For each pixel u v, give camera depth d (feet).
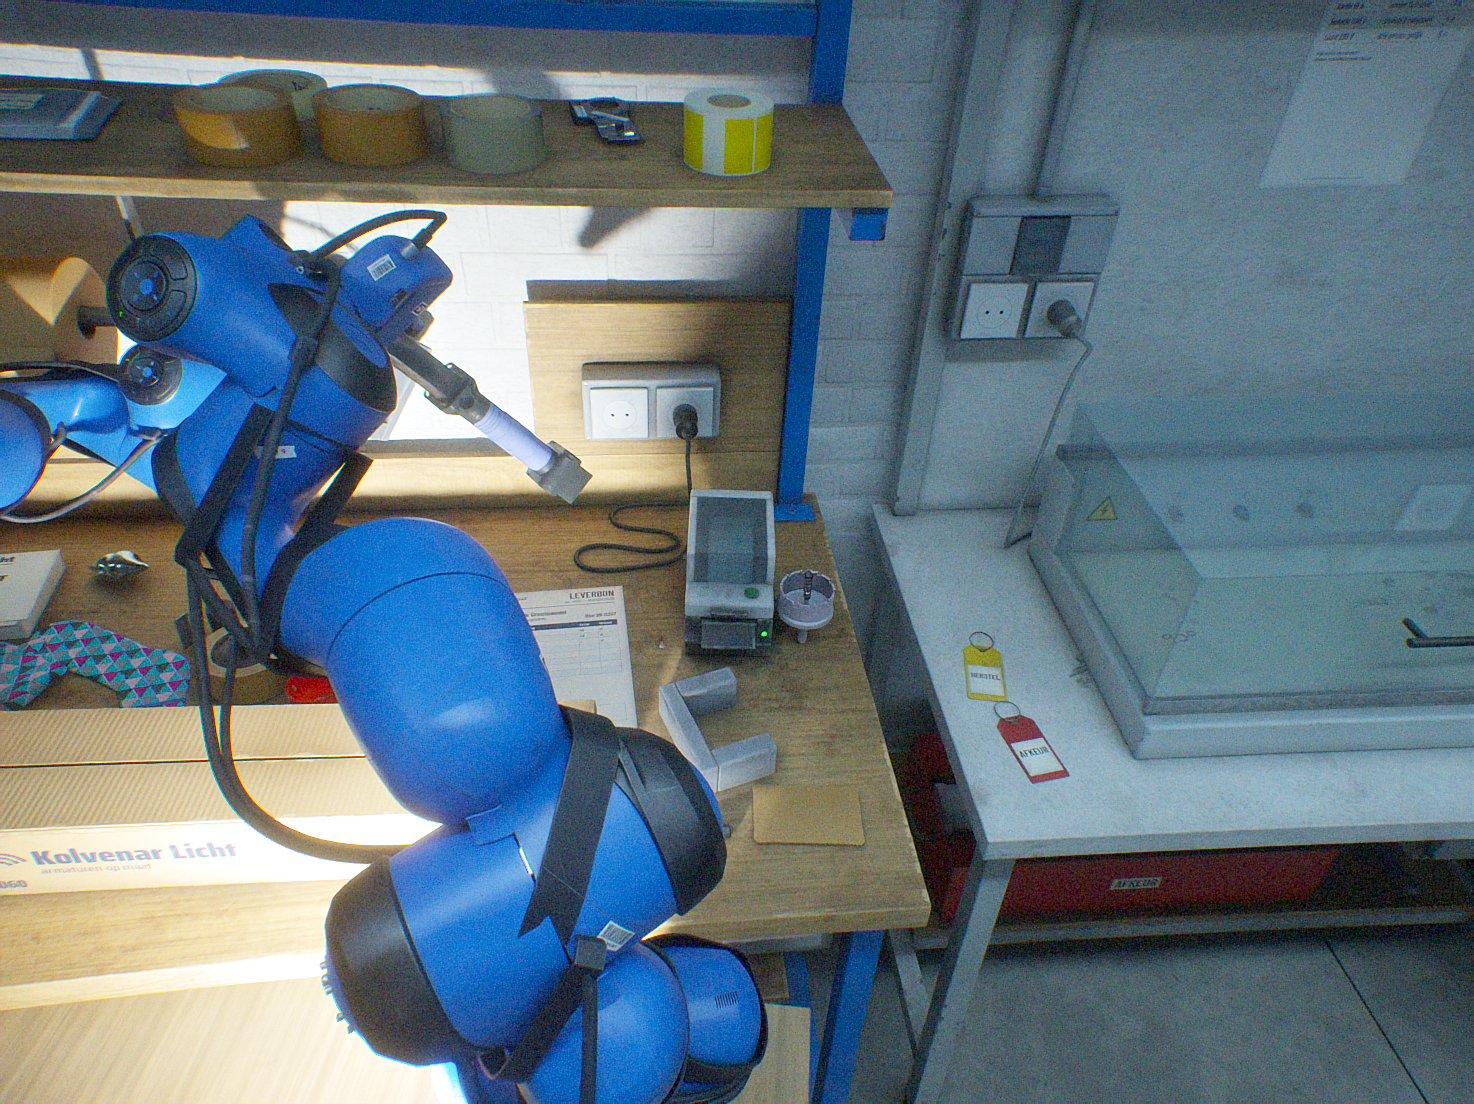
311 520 2.519
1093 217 4.748
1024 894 6.214
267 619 2.059
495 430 3.549
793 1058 3.845
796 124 4.204
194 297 2.236
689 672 4.705
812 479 5.953
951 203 4.764
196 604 2.279
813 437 5.777
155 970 3.555
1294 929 7.117
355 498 5.481
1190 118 4.699
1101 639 4.834
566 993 1.781
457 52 4.411
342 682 1.821
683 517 5.614
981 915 4.758
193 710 3.958
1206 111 4.688
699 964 2.768
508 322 5.169
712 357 5.176
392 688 1.739
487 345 5.246
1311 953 6.989
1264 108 4.710
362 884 1.798
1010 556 5.625
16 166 3.409
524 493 5.568
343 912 1.764
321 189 3.476
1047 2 4.340
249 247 2.734
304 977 4.022
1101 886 6.239
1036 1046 6.403
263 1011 3.920
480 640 1.792
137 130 3.737
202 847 3.662
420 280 2.881
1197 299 5.263
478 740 1.700
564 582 5.155
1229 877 6.303
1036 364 5.397
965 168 4.672
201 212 4.713
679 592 5.131
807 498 5.800
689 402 5.085
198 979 3.606
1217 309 5.311
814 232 4.779
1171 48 4.507
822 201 3.663
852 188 3.669
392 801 3.664
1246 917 6.456
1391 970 6.934
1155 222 4.983
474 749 1.699
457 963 1.724
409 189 3.500
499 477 5.489
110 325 4.176
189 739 3.851
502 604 1.897
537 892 1.750
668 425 5.155
